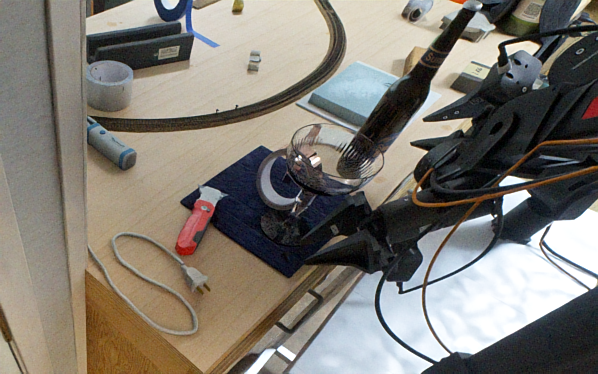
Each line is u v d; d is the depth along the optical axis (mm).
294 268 534
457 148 422
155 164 647
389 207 446
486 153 370
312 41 897
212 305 502
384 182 641
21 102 283
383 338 536
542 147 312
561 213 564
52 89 293
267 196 591
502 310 568
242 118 718
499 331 548
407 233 444
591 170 245
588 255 631
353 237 453
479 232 651
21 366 614
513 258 622
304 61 846
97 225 570
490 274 603
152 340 507
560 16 890
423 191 432
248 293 514
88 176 626
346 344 529
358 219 499
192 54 847
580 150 282
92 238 556
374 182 640
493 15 981
